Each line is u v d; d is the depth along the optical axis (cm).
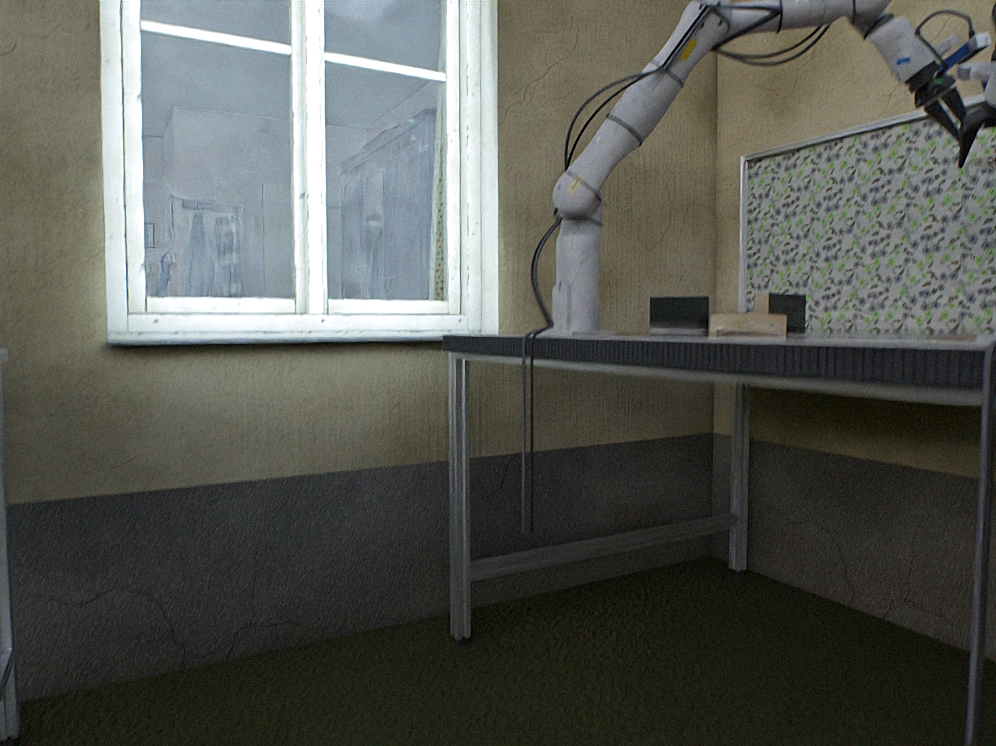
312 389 197.2
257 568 192.2
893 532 209.9
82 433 170.5
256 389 189.9
